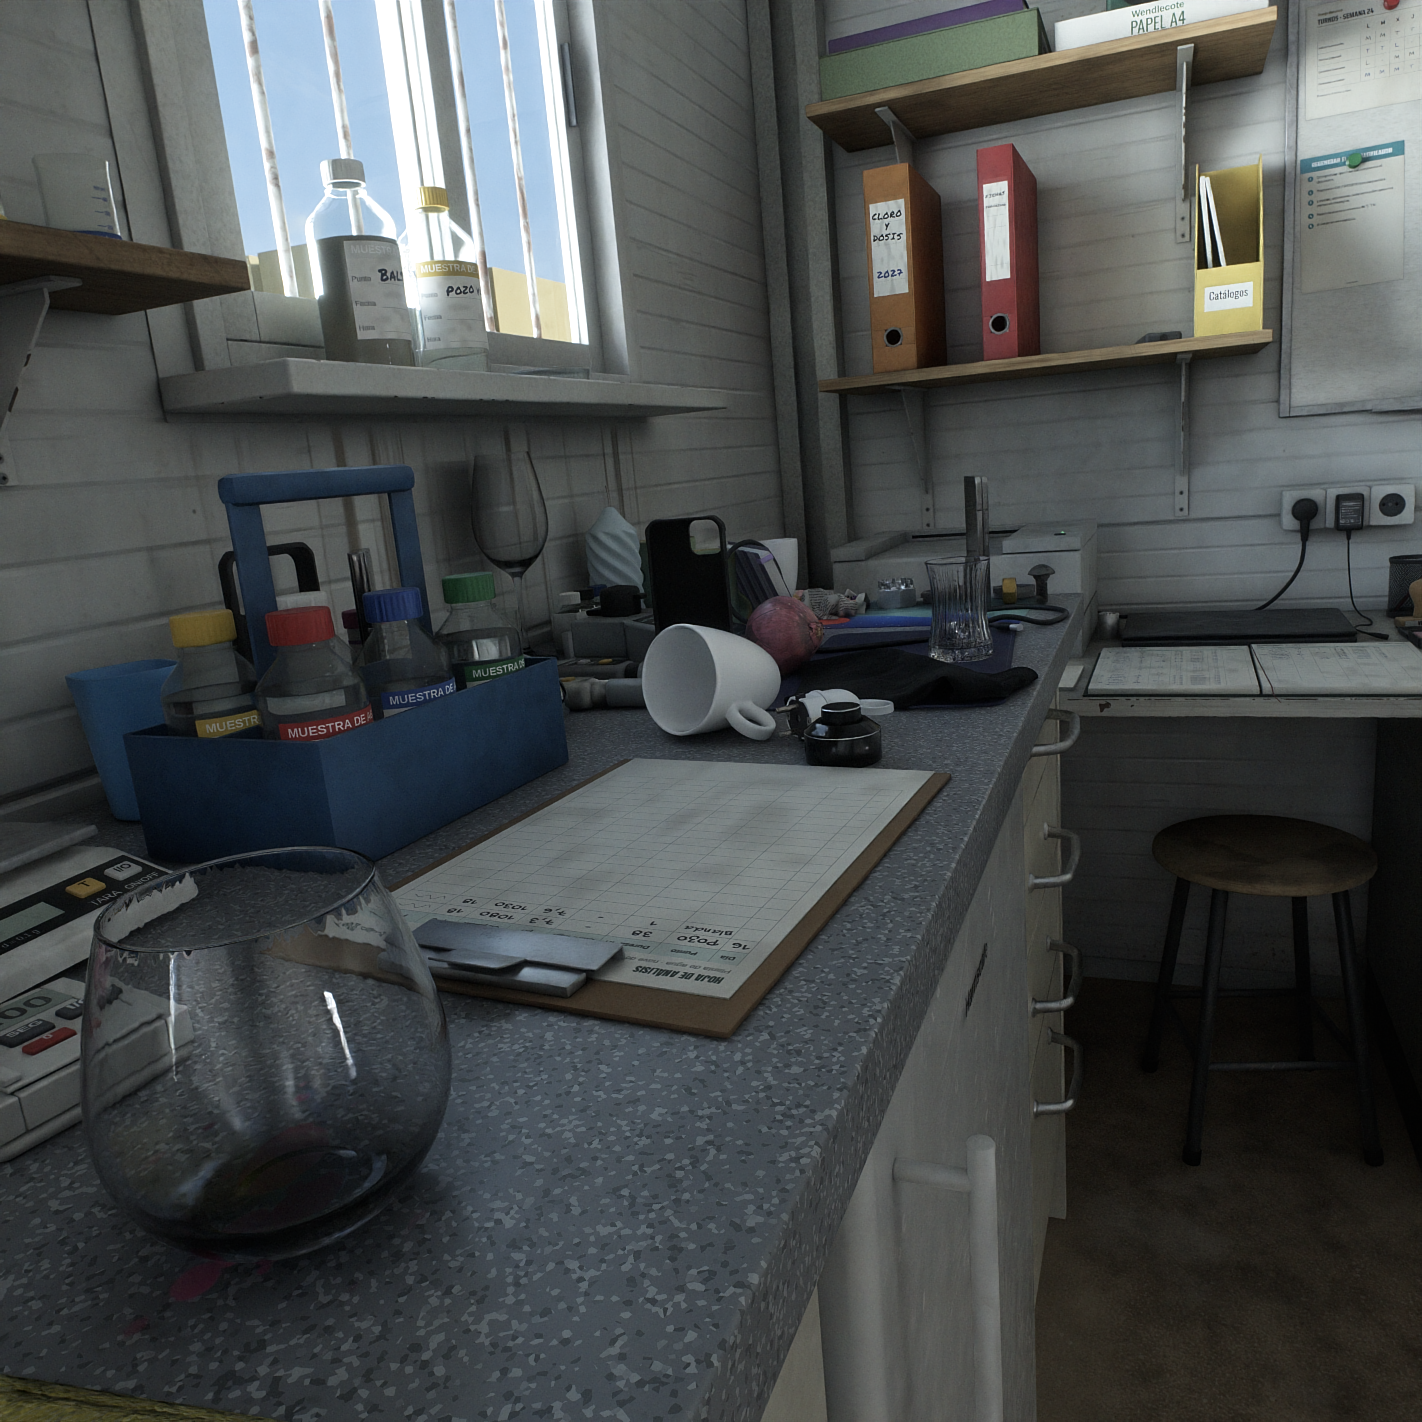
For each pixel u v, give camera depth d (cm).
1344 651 153.9
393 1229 30.0
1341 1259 144.4
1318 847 163.6
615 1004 41.1
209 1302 27.9
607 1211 30.0
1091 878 221.1
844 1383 46.8
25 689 73.5
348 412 99.9
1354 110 173.9
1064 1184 155.4
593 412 136.1
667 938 46.2
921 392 208.2
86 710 69.8
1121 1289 142.9
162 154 82.4
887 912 47.8
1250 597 197.8
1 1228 31.5
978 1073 70.7
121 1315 27.7
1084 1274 146.1
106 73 78.5
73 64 76.3
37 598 74.2
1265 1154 166.5
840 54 176.4
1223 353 179.7
